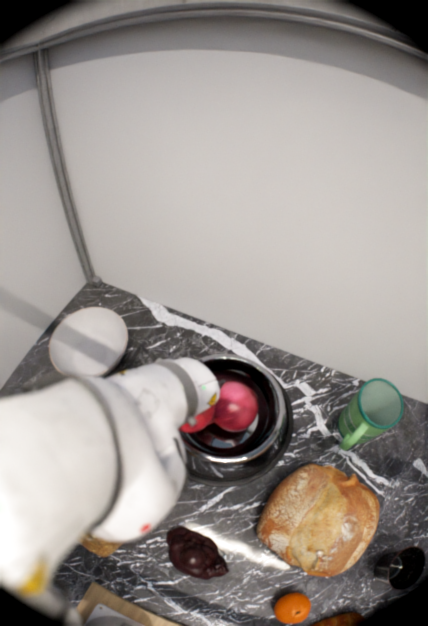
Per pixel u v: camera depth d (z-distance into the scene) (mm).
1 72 261
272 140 322
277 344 603
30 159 418
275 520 353
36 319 587
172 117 348
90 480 113
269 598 310
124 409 186
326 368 583
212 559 330
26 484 75
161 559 357
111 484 134
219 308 601
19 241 474
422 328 408
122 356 537
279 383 553
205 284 568
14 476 72
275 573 341
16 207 437
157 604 301
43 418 113
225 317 613
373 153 275
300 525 327
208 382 357
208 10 201
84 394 165
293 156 327
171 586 326
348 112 254
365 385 439
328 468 417
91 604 280
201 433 486
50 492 83
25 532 62
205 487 440
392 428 494
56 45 288
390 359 489
